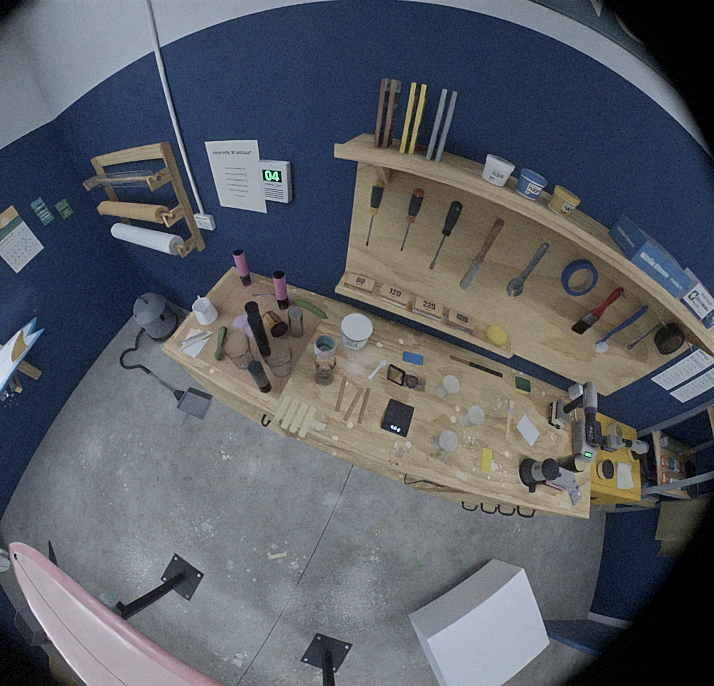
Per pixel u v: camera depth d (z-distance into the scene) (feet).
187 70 1.613
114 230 4.109
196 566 3.450
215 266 4.572
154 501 4.201
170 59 1.512
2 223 2.587
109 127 2.515
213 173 2.736
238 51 1.380
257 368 2.434
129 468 4.578
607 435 2.098
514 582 2.133
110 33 1.175
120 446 4.872
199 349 3.267
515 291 1.900
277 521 4.182
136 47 1.377
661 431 1.702
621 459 1.926
